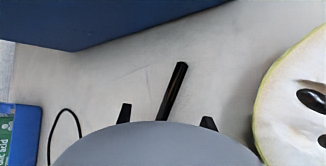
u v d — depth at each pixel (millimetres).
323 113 80
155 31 199
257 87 137
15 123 284
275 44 133
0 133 305
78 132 251
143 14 167
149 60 199
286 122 86
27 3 139
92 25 185
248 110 138
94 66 254
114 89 225
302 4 127
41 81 343
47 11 153
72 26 185
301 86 87
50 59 333
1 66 433
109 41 242
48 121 310
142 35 210
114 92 225
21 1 136
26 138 298
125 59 221
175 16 175
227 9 157
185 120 166
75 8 150
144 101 196
